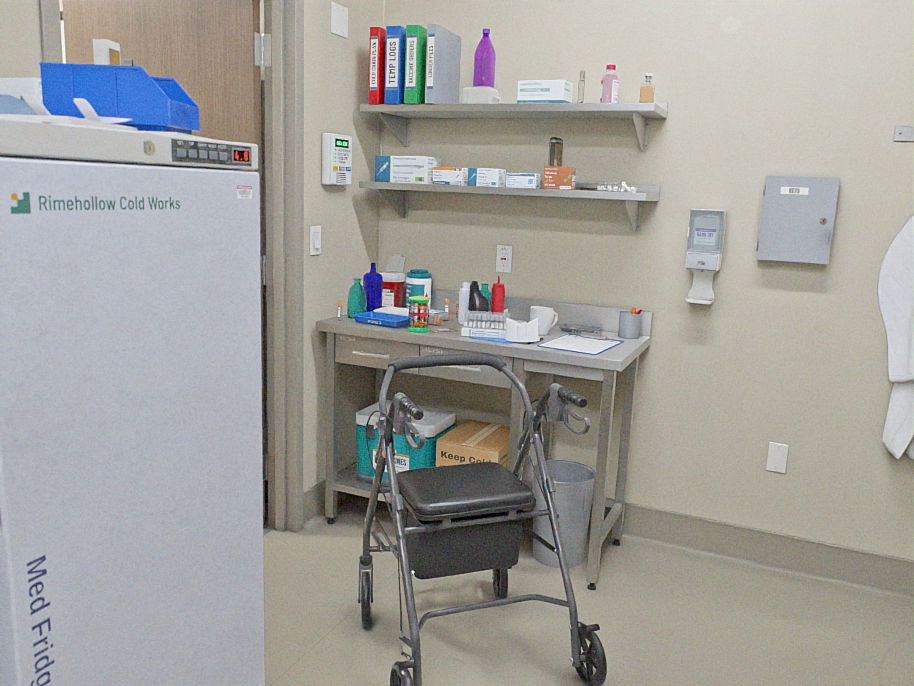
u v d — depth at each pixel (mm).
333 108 3043
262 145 3133
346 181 3110
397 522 2147
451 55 3080
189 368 1437
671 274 2983
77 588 1261
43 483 1177
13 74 1821
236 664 1680
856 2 2581
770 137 2758
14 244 1087
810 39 2655
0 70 1791
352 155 3210
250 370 1602
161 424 1389
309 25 2838
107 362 1261
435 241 3378
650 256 3004
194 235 1407
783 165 2756
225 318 1512
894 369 2671
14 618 1161
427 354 2906
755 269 2853
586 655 2223
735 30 2747
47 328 1151
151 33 2957
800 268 2789
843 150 2670
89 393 1236
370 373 3574
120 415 1300
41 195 1116
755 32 2722
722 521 3062
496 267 3273
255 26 2777
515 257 3237
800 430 2883
